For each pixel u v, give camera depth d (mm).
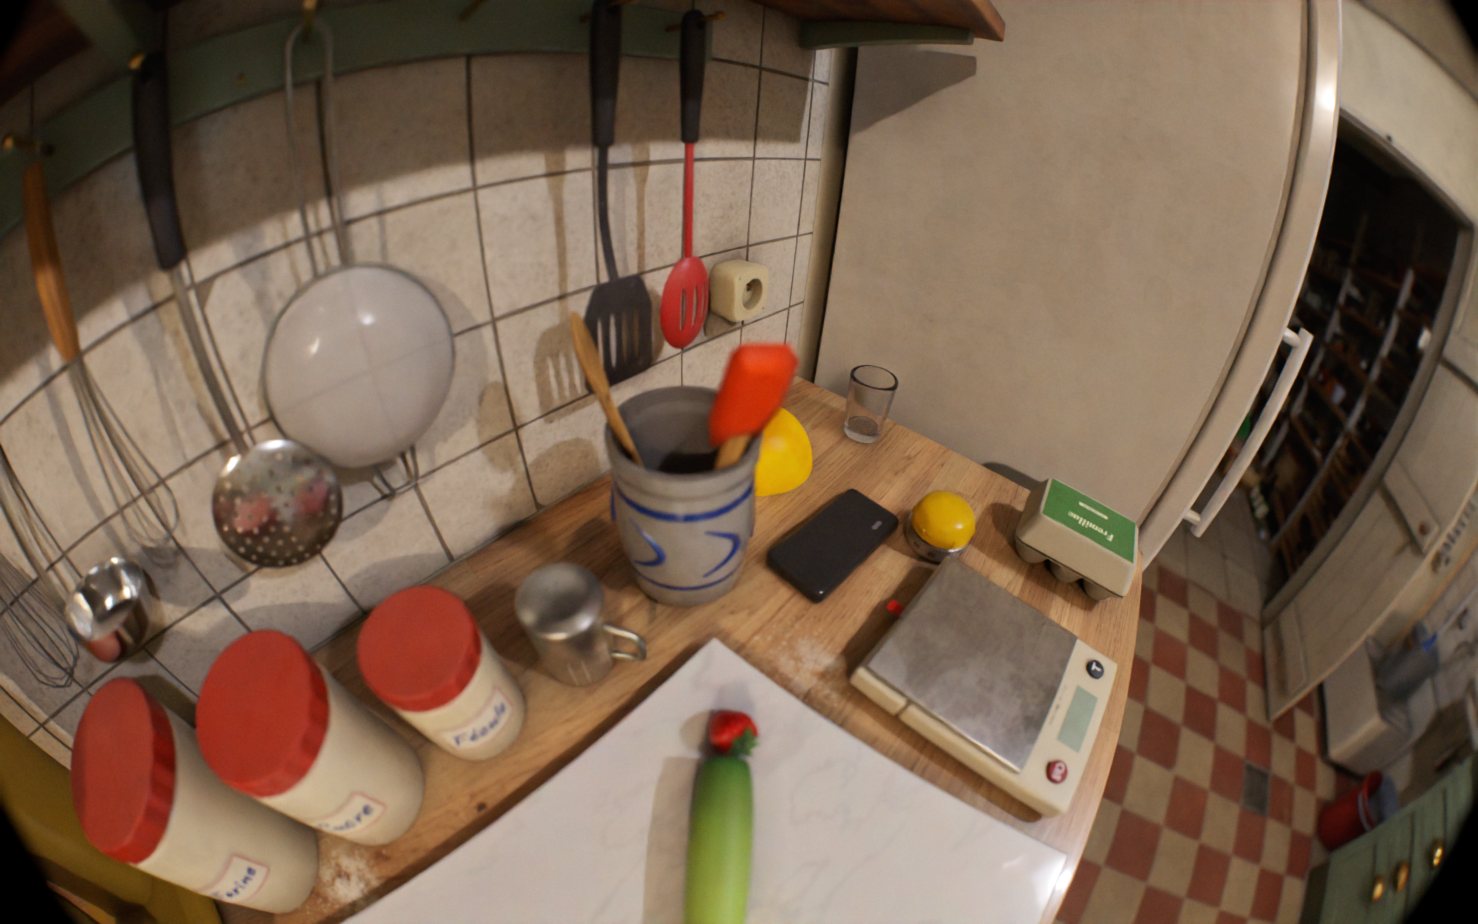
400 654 223
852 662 374
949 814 244
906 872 212
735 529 371
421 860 192
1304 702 772
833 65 530
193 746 106
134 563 128
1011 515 529
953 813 244
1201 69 245
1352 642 515
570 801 245
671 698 321
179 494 175
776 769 279
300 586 283
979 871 203
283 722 141
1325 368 1419
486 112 271
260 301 200
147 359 135
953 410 672
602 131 302
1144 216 381
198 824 72
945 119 494
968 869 206
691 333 474
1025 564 464
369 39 168
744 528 383
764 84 463
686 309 450
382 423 257
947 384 662
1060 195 444
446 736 234
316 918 114
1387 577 438
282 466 209
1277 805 510
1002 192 492
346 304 216
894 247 628
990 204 510
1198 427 424
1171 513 474
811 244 684
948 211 552
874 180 600
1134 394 471
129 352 121
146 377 137
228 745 114
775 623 405
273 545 214
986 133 469
